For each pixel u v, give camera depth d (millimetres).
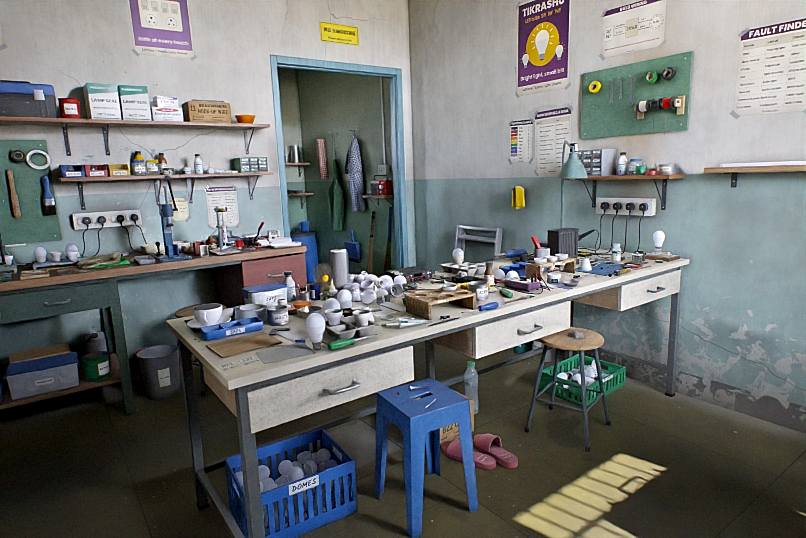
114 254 2804
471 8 3669
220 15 3387
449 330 1739
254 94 3583
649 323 2899
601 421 2536
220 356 1452
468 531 1800
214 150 3472
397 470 2183
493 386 2989
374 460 2265
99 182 3103
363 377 1543
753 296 2456
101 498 2071
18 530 1900
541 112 3298
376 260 5171
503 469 2161
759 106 2332
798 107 2218
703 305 2648
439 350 3623
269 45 3602
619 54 2828
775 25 2245
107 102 2909
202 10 3319
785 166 2185
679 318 2757
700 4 2472
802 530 1751
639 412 2614
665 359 2852
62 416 2817
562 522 1828
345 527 1843
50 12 2864
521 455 2262
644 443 2323
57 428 2681
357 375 1529
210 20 3355
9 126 2821
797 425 2383
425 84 4189
